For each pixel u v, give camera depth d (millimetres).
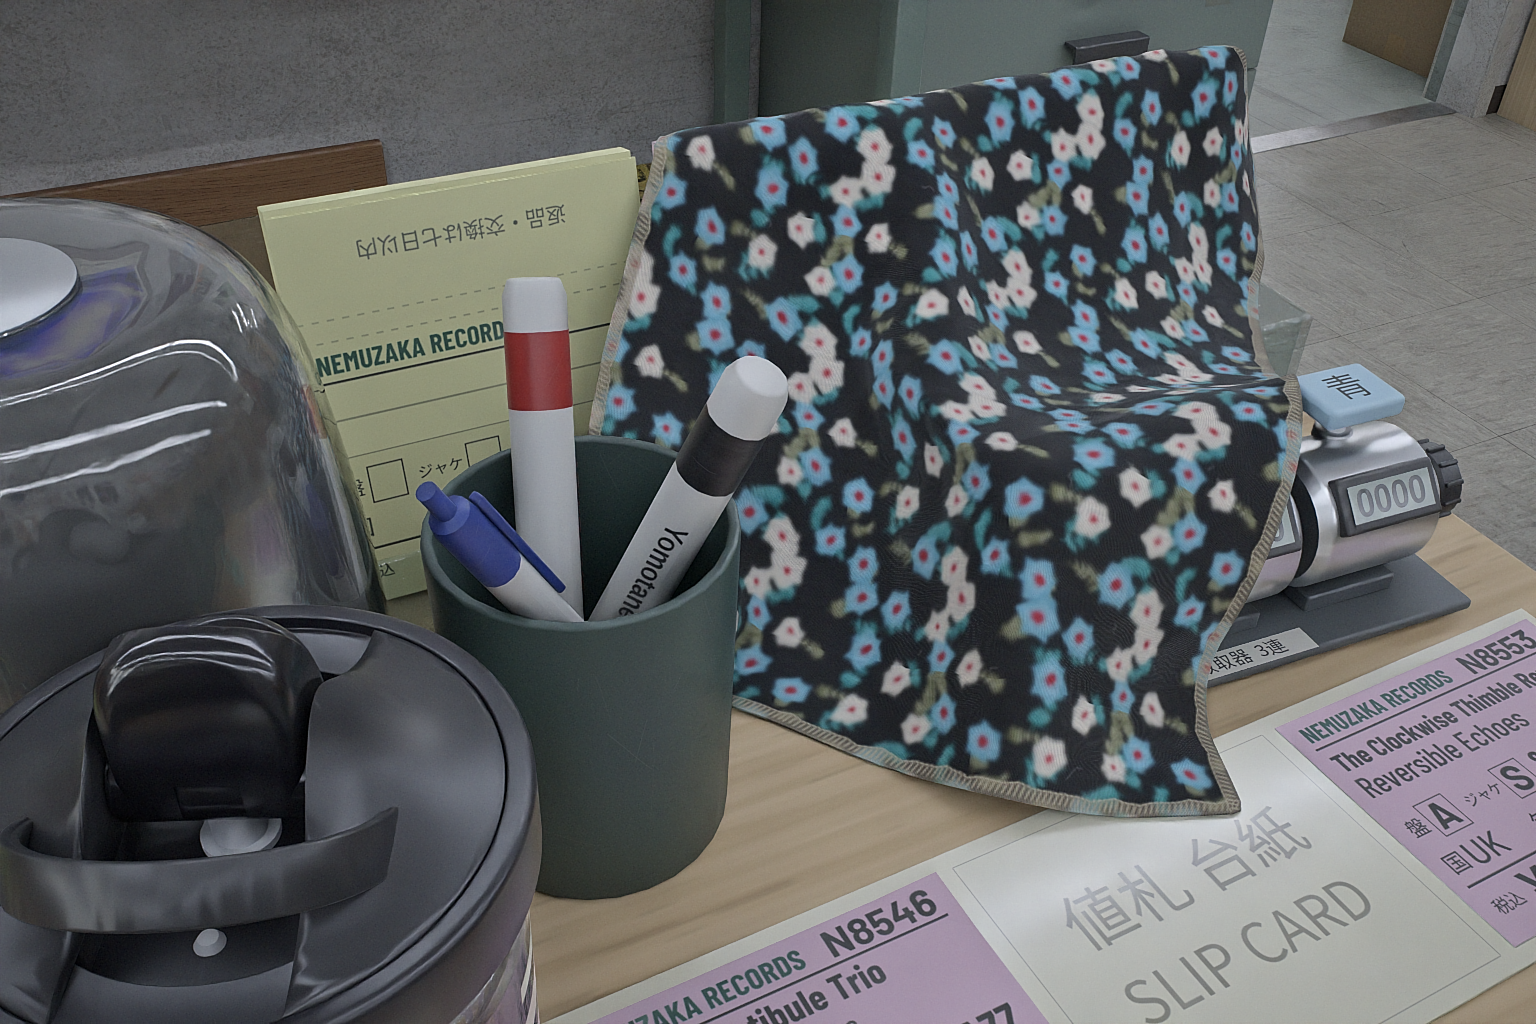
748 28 2005
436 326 409
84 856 173
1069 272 466
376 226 391
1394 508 416
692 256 426
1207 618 398
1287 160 2758
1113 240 477
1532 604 455
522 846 185
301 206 381
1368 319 2262
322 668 211
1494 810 383
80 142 1762
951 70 1799
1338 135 2863
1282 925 351
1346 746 400
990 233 456
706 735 336
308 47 1823
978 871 361
